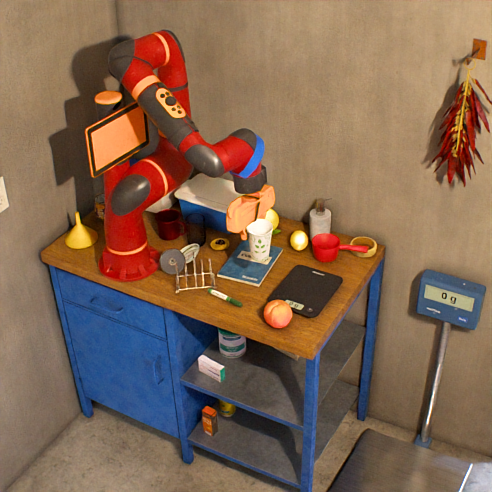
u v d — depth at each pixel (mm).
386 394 2984
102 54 2676
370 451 2848
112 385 2894
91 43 2604
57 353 2912
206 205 2649
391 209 2527
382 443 2877
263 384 2619
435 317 2529
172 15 2560
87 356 2879
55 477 2872
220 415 2928
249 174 2153
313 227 2602
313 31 2327
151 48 2156
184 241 2669
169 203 2828
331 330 2314
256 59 2487
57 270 2686
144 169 2323
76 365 2959
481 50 2075
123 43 2134
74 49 2534
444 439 2951
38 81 2423
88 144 2186
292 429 2857
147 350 2654
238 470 2896
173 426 2832
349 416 3107
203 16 2500
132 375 2783
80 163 2741
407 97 2283
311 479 2613
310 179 2633
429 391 2753
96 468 2912
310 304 2343
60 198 2693
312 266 2530
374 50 2256
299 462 2723
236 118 2657
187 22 2545
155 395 2779
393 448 2853
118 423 3111
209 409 2795
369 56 2275
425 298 2510
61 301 2776
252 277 2474
